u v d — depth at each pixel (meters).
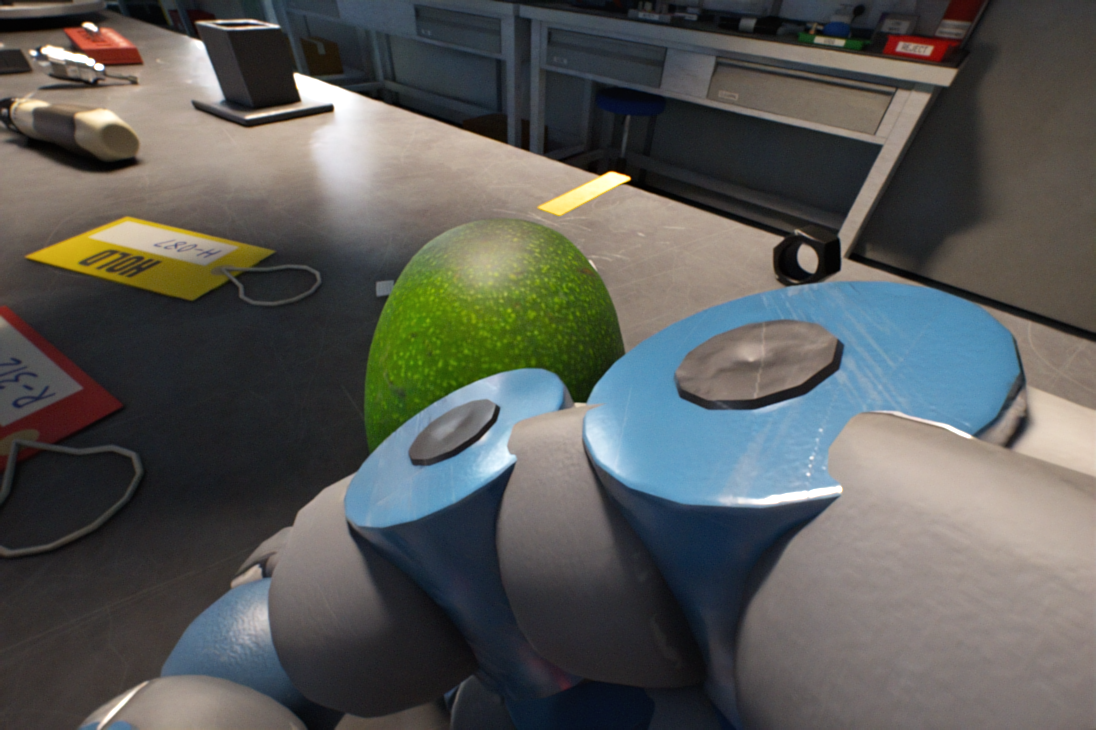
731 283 0.243
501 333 0.081
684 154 2.484
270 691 0.051
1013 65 1.598
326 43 3.468
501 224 0.098
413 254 0.243
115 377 0.162
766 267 0.260
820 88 1.393
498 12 1.886
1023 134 1.665
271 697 0.051
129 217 0.249
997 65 1.621
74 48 0.575
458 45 2.155
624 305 0.220
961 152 1.792
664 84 1.657
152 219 0.252
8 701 0.093
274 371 0.170
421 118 0.444
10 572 0.112
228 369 0.169
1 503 0.124
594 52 1.765
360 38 3.521
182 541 0.120
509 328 0.082
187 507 0.127
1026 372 0.202
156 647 0.102
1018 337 0.223
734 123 2.251
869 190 1.425
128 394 0.157
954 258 1.972
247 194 0.285
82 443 0.141
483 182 0.328
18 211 0.248
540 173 0.350
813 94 1.400
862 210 1.463
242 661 0.051
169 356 0.172
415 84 3.527
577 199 0.315
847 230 1.518
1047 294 1.841
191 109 0.413
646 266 0.251
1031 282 1.853
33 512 0.123
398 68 3.557
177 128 0.370
